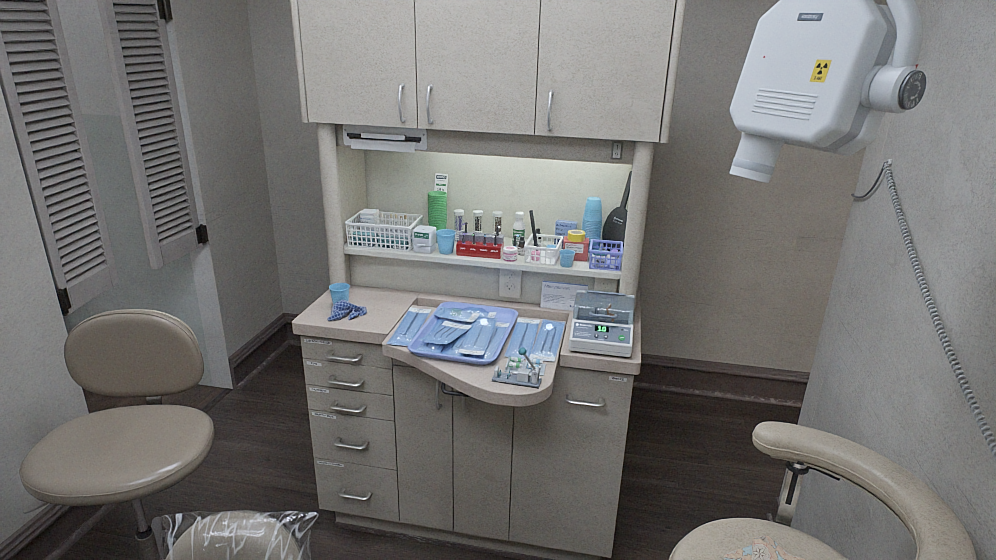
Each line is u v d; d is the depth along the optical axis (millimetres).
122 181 2845
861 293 1804
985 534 1137
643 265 3076
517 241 2119
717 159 2824
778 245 2914
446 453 2049
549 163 2114
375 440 2086
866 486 1256
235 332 3152
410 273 2165
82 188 2237
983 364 1194
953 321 1312
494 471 2038
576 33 1664
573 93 1723
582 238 2015
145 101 2441
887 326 1617
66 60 2123
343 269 2110
